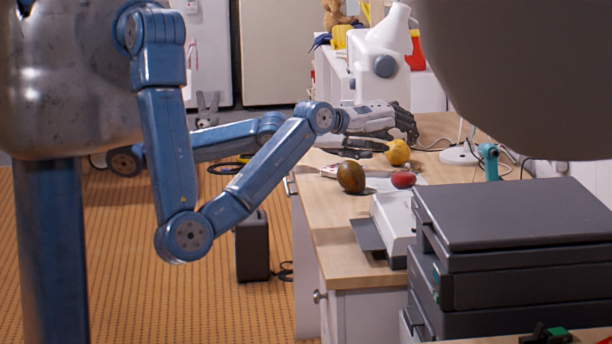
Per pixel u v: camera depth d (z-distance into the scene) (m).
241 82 8.035
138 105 2.972
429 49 0.236
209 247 2.890
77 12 2.983
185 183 2.907
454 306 2.305
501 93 0.225
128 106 3.072
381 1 5.445
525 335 2.234
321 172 3.534
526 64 0.219
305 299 4.307
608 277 2.347
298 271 4.288
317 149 3.830
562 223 2.394
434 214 2.463
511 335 2.235
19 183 3.142
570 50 0.216
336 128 3.142
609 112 0.223
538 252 2.317
